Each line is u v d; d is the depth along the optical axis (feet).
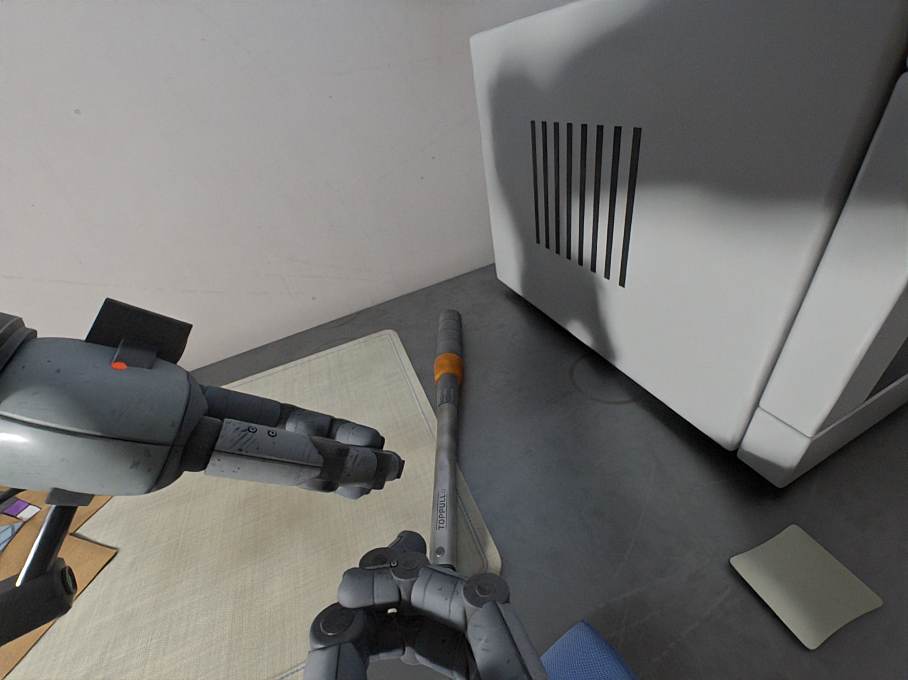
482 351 1.313
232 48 1.141
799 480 0.790
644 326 0.911
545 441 0.972
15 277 1.188
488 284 1.694
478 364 1.260
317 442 0.543
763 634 0.604
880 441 0.828
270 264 1.486
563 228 1.064
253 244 1.426
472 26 1.374
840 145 0.470
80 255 1.230
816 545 0.679
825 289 0.542
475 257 1.858
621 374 1.119
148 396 0.427
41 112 1.043
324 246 1.537
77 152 1.111
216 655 0.691
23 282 1.202
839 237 0.505
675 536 0.742
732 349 0.716
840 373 0.563
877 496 0.740
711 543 0.722
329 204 1.468
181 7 1.057
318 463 0.530
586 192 0.925
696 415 0.862
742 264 0.639
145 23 1.043
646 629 0.634
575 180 0.945
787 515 0.739
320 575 0.778
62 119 1.066
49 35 0.982
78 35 1.003
